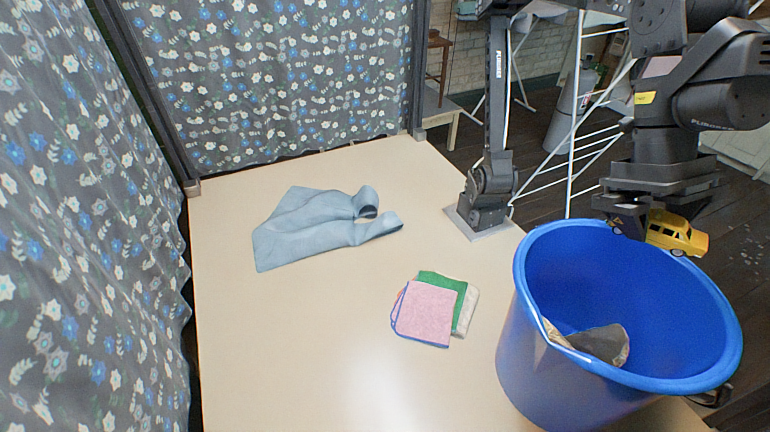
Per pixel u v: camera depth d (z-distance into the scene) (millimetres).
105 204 502
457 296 726
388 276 802
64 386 331
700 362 435
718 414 556
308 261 833
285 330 699
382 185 1059
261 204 987
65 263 369
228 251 854
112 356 409
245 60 927
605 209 384
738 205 2295
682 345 489
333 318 720
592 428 519
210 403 596
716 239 2059
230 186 1047
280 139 1136
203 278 792
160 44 840
